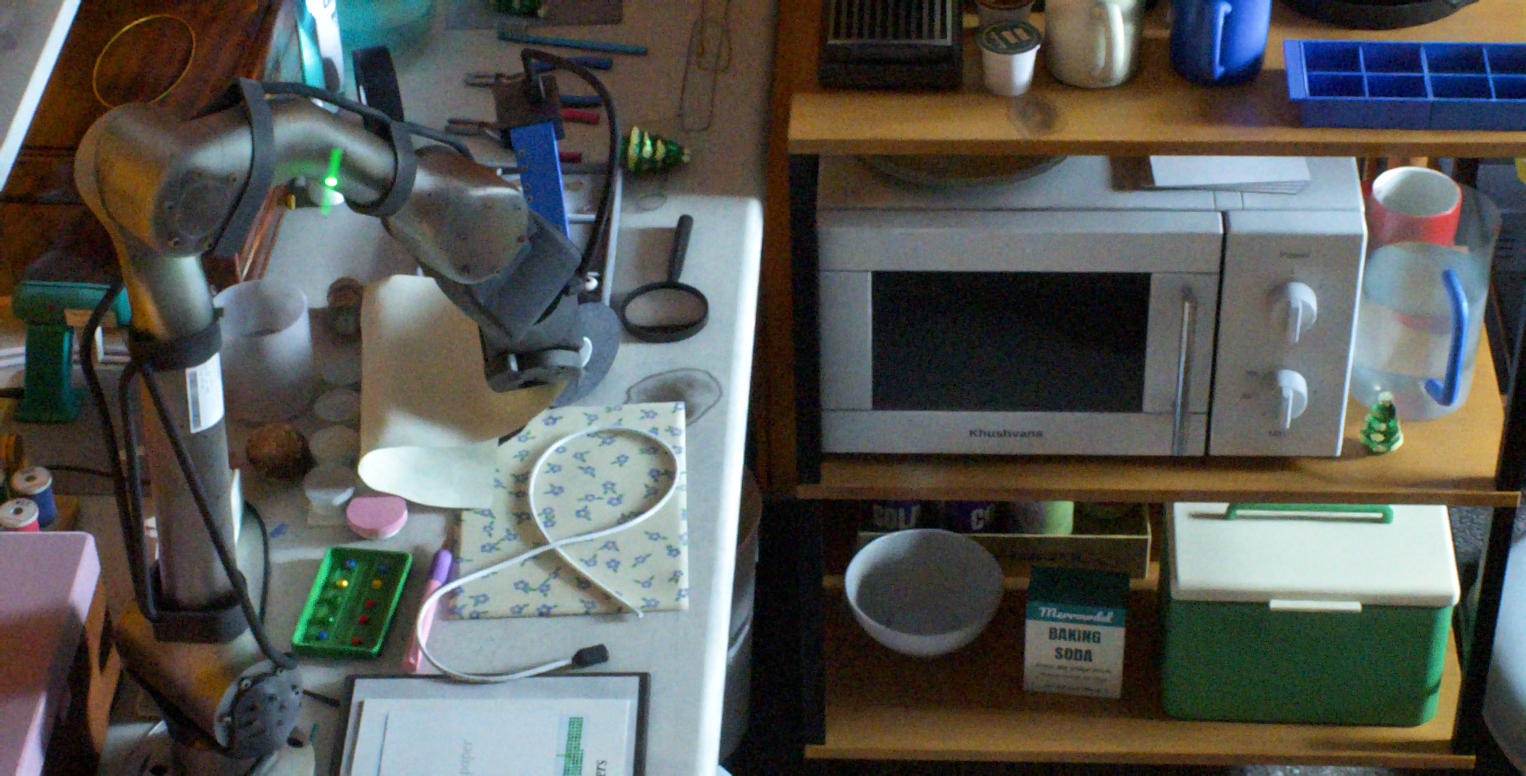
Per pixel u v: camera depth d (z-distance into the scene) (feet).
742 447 7.298
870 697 9.406
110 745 6.487
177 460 5.778
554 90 6.681
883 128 7.857
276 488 7.120
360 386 7.338
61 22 6.229
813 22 8.256
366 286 7.716
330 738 6.487
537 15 8.644
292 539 6.981
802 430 8.464
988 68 7.925
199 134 5.418
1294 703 9.212
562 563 6.885
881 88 8.000
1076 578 9.238
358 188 5.773
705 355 7.464
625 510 7.023
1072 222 8.113
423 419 7.057
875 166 8.325
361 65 8.011
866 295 8.252
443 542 6.926
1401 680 9.123
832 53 7.925
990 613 9.359
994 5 8.029
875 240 8.133
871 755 9.261
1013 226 8.106
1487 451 8.621
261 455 7.057
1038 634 9.253
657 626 6.727
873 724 9.316
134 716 6.553
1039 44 7.882
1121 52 7.748
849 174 8.301
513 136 6.633
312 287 7.718
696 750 6.433
